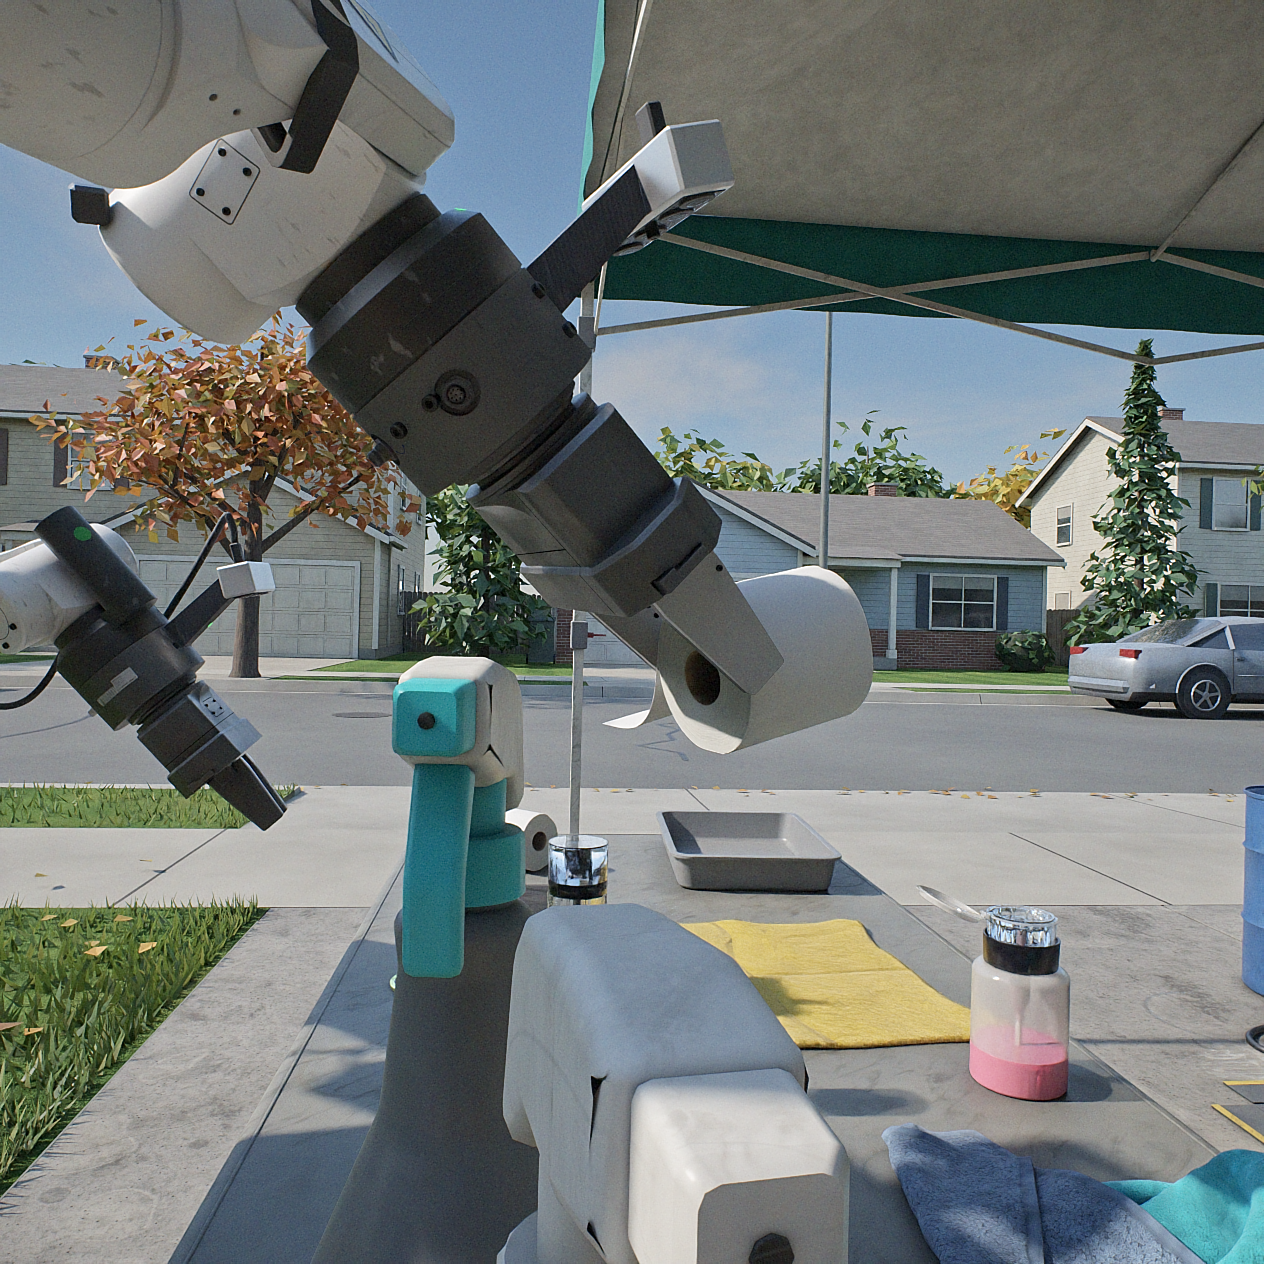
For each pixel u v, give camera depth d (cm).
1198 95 215.8
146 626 78.6
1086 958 325.2
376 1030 76.5
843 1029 77.8
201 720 78.3
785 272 259.2
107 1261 161.5
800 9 185.3
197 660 81.0
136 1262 161.4
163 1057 236.0
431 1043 25.6
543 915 15.0
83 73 23.6
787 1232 8.3
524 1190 25.6
